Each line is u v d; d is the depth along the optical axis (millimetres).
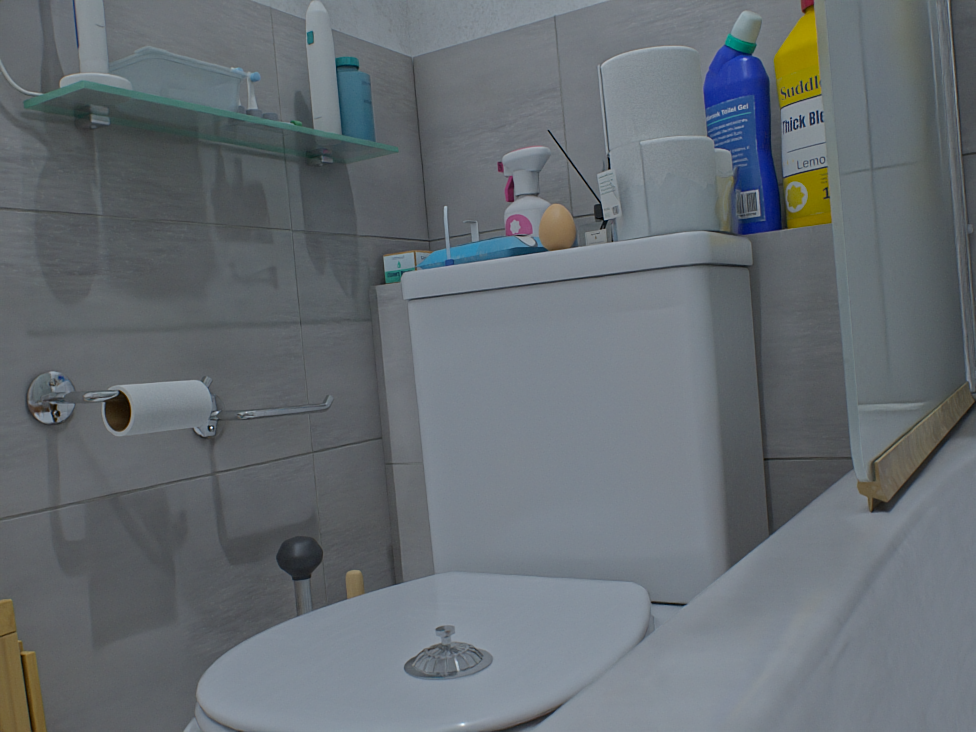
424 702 681
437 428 1133
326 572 1297
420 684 717
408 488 1400
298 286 1287
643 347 989
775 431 1114
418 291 1126
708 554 970
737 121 1182
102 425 1015
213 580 1129
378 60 1472
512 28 1452
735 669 346
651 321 983
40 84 979
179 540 1091
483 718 654
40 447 953
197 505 1116
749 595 437
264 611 1195
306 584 1088
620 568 1022
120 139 1058
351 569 1341
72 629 970
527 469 1073
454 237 1532
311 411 1193
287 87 1294
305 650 825
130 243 1061
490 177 1489
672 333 972
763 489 1090
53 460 964
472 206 1510
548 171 1436
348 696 706
